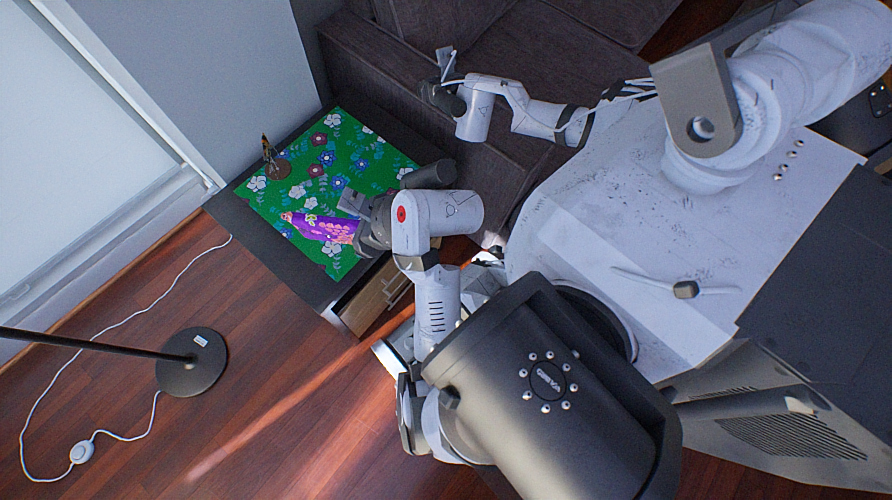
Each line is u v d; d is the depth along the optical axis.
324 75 1.451
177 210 1.596
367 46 1.185
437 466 1.345
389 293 1.288
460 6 1.259
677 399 0.346
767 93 0.191
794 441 0.263
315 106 1.142
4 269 1.272
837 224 0.272
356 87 1.316
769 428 0.276
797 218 0.276
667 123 0.232
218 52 0.796
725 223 0.276
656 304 0.259
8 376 1.396
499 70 1.420
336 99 1.138
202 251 1.616
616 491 0.204
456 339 0.236
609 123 0.628
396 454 1.354
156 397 1.391
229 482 1.299
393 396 1.428
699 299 0.250
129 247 1.519
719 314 0.245
